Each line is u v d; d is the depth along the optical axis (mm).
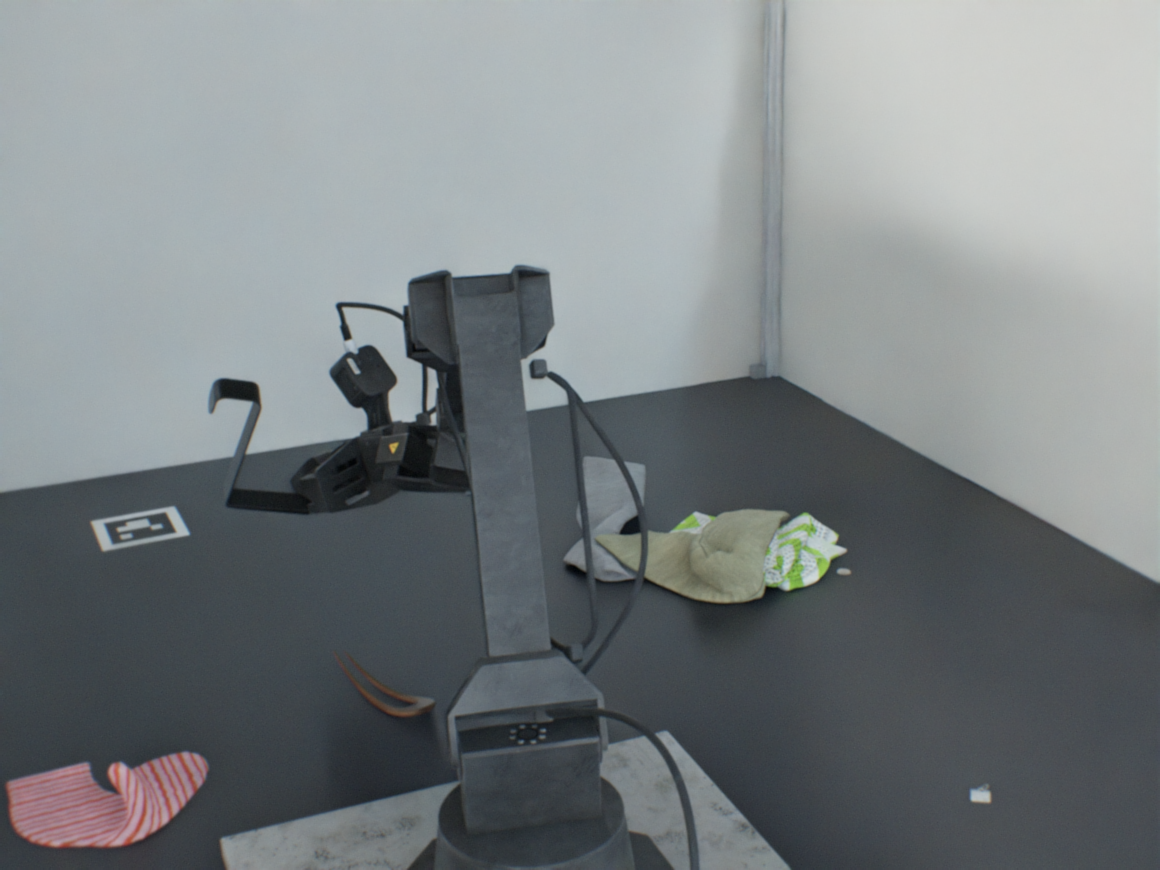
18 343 1806
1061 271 1583
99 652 1441
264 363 1927
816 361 2094
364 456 1396
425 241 1959
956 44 1691
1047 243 1598
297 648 1437
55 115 1745
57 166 1762
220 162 1831
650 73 2006
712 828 1112
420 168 1927
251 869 1081
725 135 2075
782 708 1305
